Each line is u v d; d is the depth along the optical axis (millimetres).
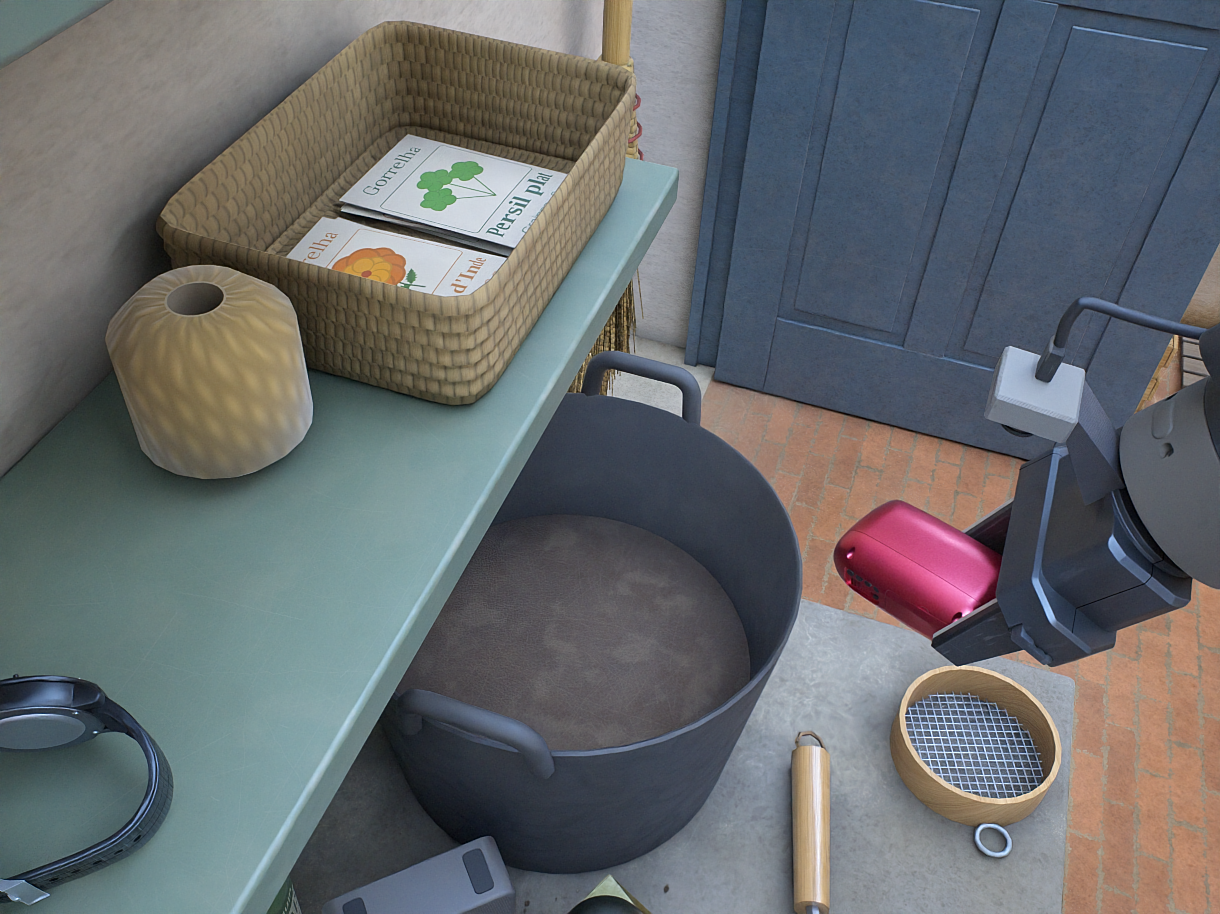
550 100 674
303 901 774
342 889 780
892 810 841
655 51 2149
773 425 2428
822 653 936
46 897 376
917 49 1905
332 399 549
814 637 947
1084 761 1891
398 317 506
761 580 807
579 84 663
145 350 455
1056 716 905
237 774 409
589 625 826
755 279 2303
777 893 792
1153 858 1778
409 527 494
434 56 681
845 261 2211
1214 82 1800
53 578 466
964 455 2391
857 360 2352
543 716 774
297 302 523
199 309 487
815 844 790
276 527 491
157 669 438
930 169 2033
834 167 2090
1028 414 502
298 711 428
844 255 2203
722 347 2444
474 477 517
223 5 569
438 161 675
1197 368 2584
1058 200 1996
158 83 538
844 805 842
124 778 406
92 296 532
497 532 893
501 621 827
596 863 777
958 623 591
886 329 2282
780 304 2332
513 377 567
